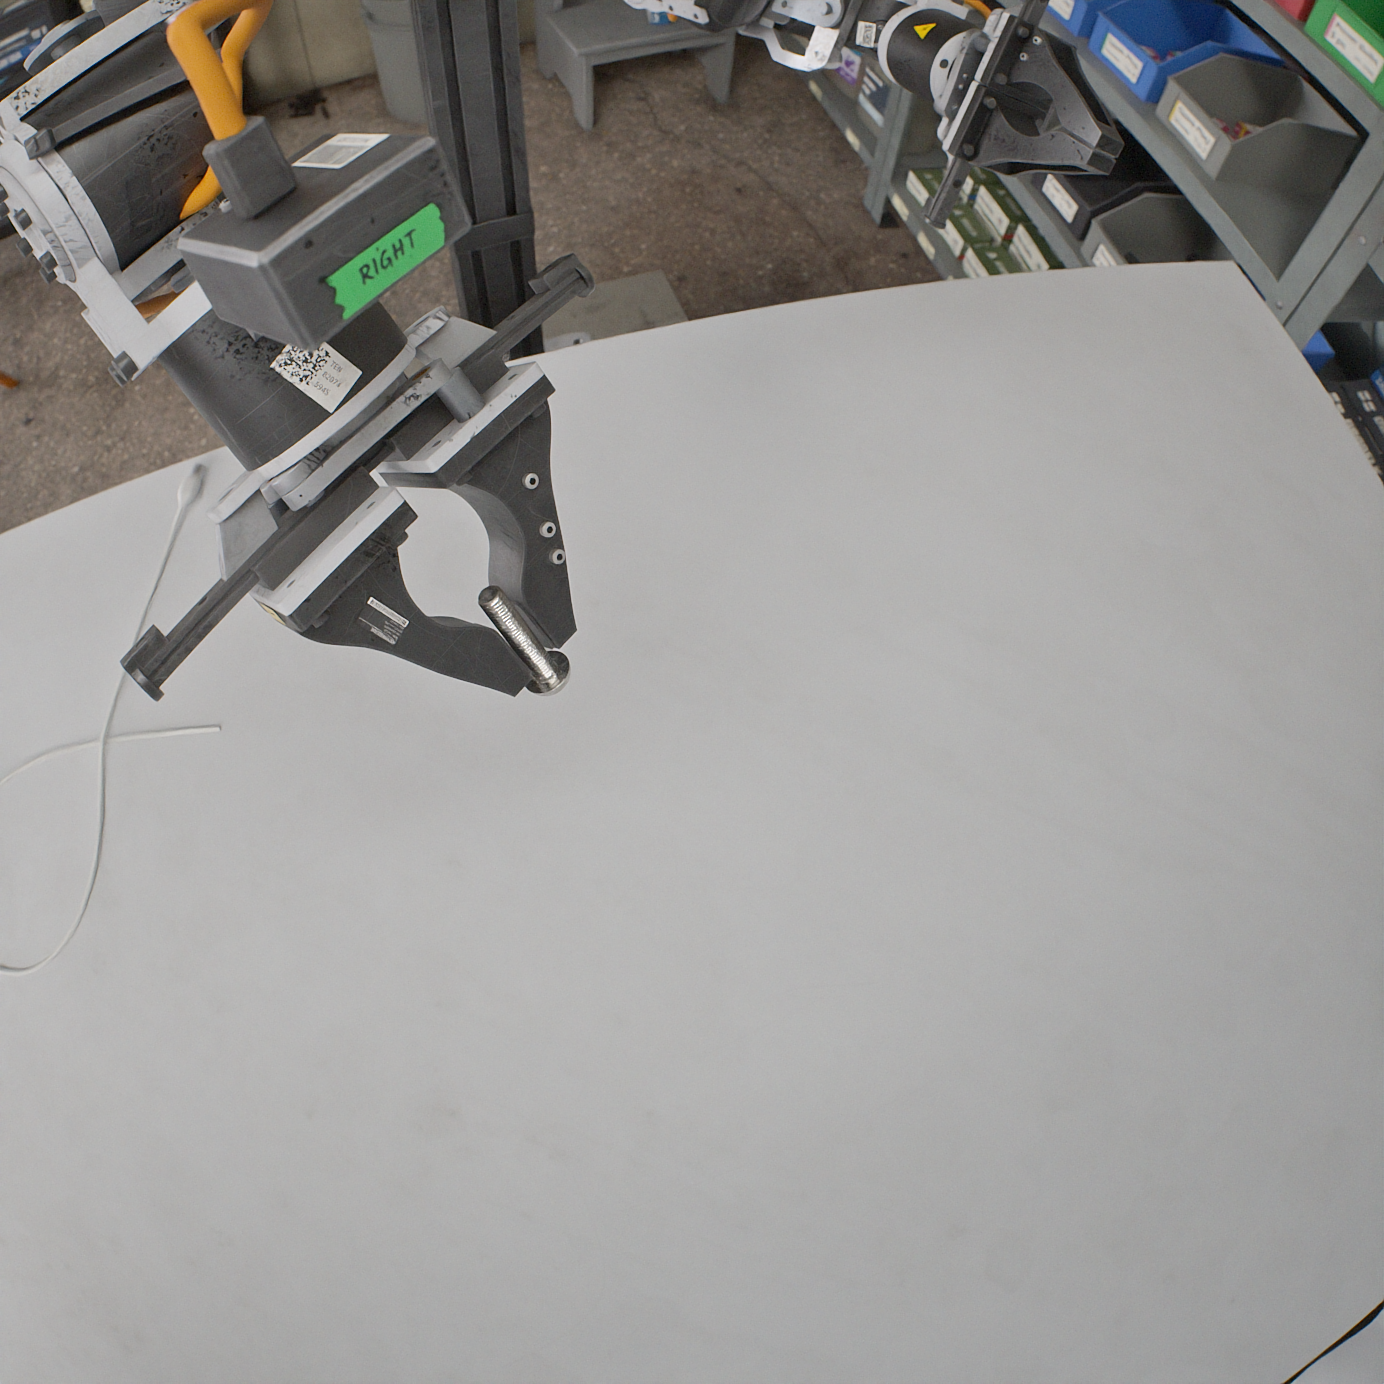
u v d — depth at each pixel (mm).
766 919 498
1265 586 591
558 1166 445
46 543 568
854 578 576
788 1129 456
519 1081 461
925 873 510
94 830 497
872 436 617
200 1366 378
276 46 1778
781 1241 432
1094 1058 471
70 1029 450
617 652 552
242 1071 452
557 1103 457
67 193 163
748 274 1688
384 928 488
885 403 628
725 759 531
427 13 453
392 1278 414
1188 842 519
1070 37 1007
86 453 1505
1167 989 485
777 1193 442
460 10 459
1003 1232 433
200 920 482
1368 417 862
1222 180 893
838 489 599
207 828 502
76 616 548
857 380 634
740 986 484
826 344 646
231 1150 434
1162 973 489
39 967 460
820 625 563
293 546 235
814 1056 471
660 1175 445
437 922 490
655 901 500
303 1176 433
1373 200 636
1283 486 627
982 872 511
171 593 556
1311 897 506
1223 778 535
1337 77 603
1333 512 622
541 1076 463
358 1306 406
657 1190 442
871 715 543
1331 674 567
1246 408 655
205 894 488
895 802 524
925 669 555
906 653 558
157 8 169
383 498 236
